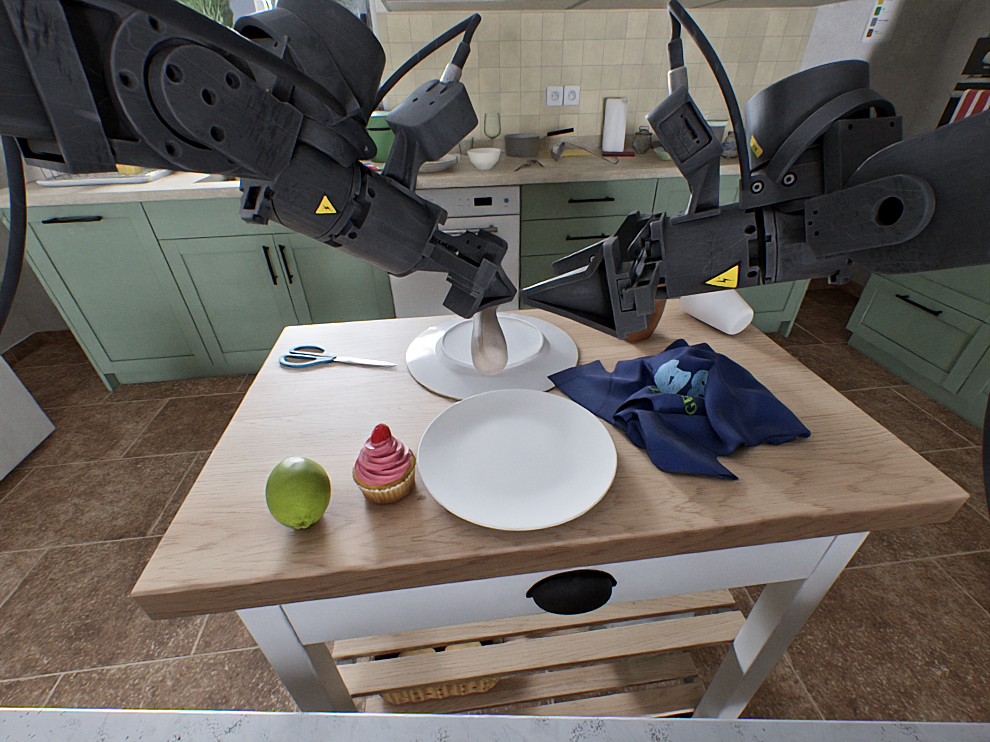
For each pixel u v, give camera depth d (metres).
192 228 1.812
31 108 0.151
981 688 1.071
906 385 2.093
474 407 0.567
